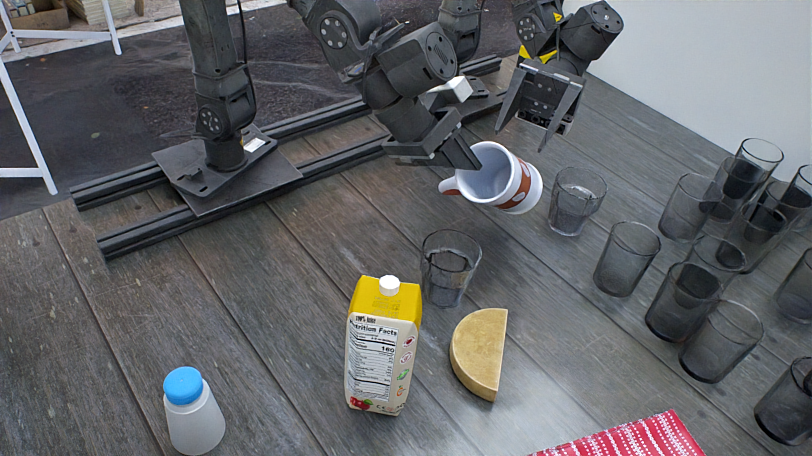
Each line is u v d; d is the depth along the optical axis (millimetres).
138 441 666
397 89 682
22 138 2173
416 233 953
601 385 774
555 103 883
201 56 815
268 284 849
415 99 737
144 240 873
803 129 1083
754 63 1107
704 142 1229
